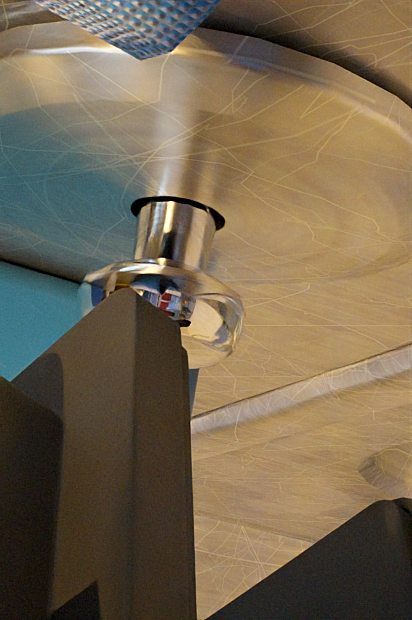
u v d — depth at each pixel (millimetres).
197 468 359
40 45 140
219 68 137
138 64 138
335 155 147
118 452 95
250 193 158
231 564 426
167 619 84
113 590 85
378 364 248
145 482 92
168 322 110
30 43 141
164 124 146
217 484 376
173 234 161
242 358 252
